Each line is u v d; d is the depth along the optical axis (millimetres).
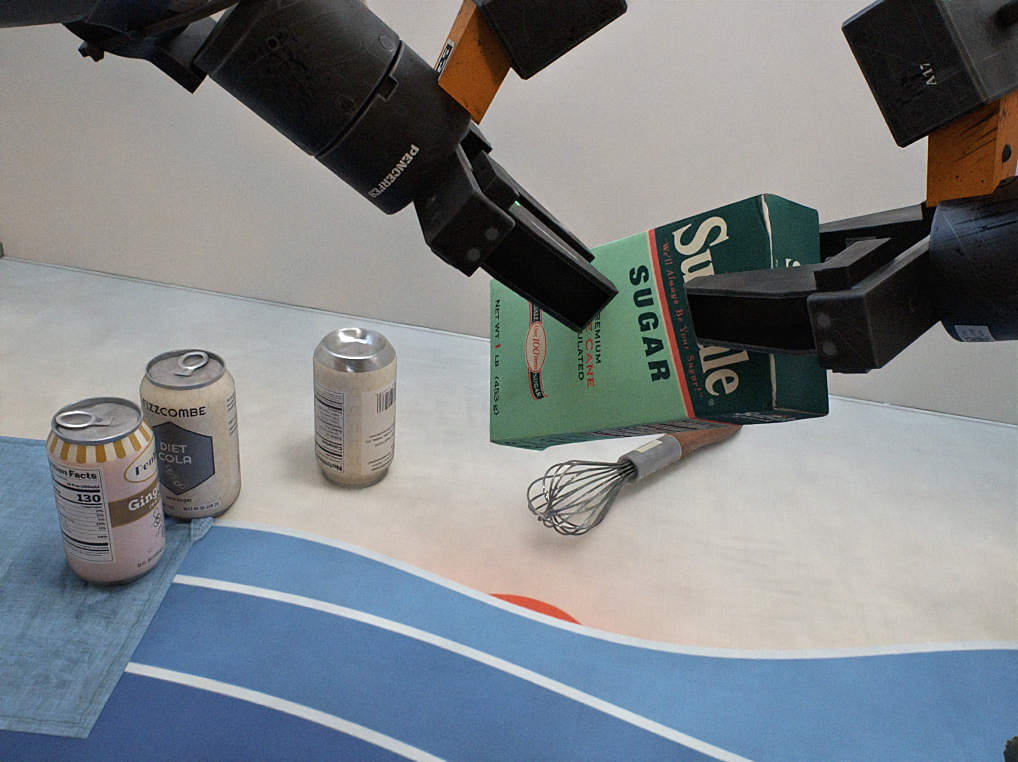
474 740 611
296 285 1088
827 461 915
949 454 942
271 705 622
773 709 653
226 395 725
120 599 689
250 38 351
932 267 347
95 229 1105
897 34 322
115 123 1038
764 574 769
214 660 650
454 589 724
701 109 914
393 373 784
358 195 1022
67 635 657
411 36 934
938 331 970
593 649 684
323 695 631
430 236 351
